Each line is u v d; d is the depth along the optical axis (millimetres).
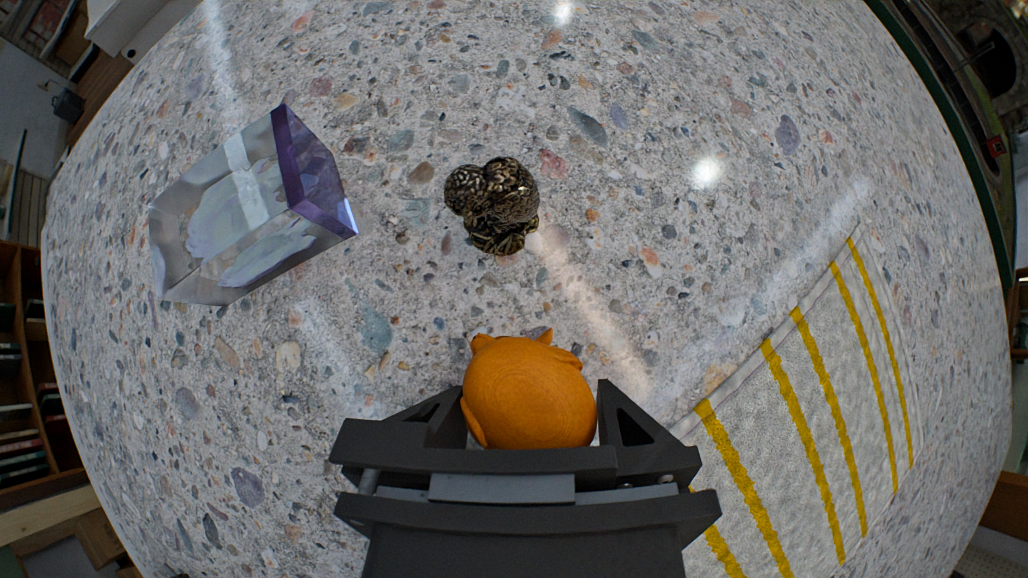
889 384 186
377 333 183
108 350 168
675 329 189
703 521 68
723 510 172
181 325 177
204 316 178
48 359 670
